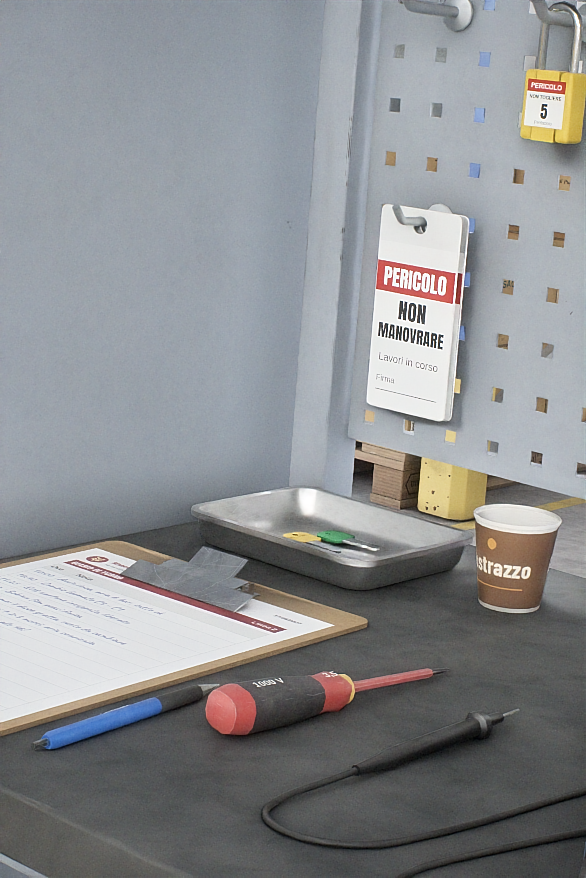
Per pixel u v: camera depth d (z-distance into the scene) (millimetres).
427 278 1431
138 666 1159
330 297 1501
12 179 1334
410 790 1015
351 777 1027
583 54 1352
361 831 961
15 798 976
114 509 1462
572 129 1321
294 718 1089
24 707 1081
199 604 1283
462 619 1304
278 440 1578
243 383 1536
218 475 1536
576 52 1314
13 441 1379
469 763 1057
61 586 1299
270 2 1478
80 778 999
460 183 1432
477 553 1333
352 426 1524
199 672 1157
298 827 960
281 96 1505
